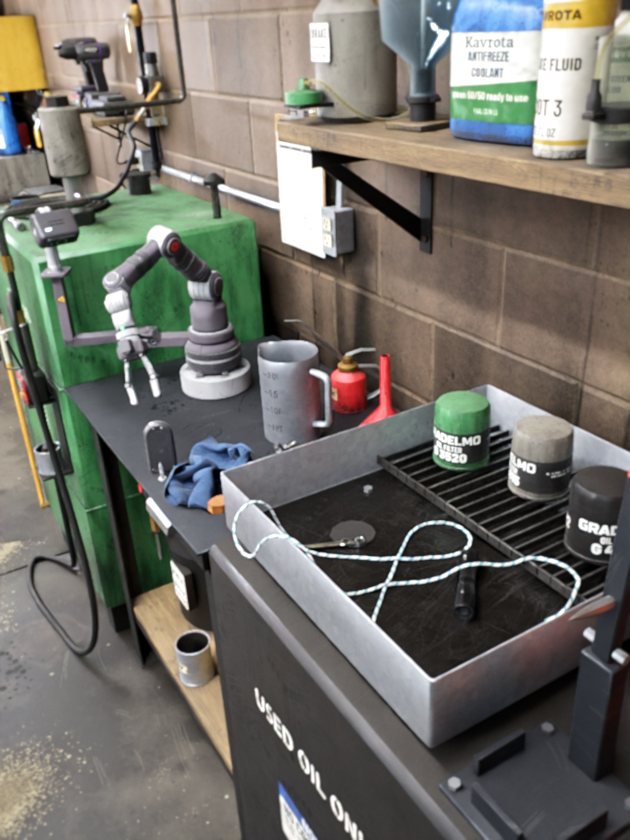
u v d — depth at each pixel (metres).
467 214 1.549
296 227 2.078
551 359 1.461
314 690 1.045
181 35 2.440
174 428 1.779
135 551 2.357
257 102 2.150
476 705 0.885
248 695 1.321
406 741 0.927
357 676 1.021
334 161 1.517
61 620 2.563
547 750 0.897
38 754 2.098
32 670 2.371
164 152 2.829
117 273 1.613
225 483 1.220
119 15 2.835
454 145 1.177
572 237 1.341
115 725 2.169
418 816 0.872
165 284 2.094
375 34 1.394
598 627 0.793
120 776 2.022
